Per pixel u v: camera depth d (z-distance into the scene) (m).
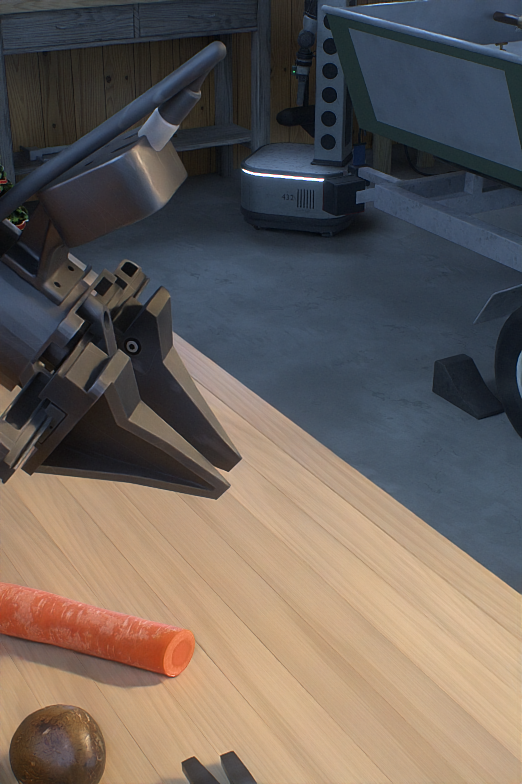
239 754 0.753
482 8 3.897
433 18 3.810
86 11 4.282
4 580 0.925
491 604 0.897
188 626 0.872
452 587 0.917
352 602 0.899
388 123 3.671
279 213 4.426
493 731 0.772
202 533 0.986
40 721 0.717
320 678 0.820
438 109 3.362
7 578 0.927
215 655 0.842
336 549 0.965
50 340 0.467
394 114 3.602
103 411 0.489
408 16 3.757
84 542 0.974
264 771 0.740
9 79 4.647
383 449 2.969
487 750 0.757
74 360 0.463
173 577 0.929
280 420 1.171
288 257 4.267
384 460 2.918
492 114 3.140
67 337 0.465
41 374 0.476
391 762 0.747
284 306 3.838
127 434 0.495
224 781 0.732
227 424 1.163
